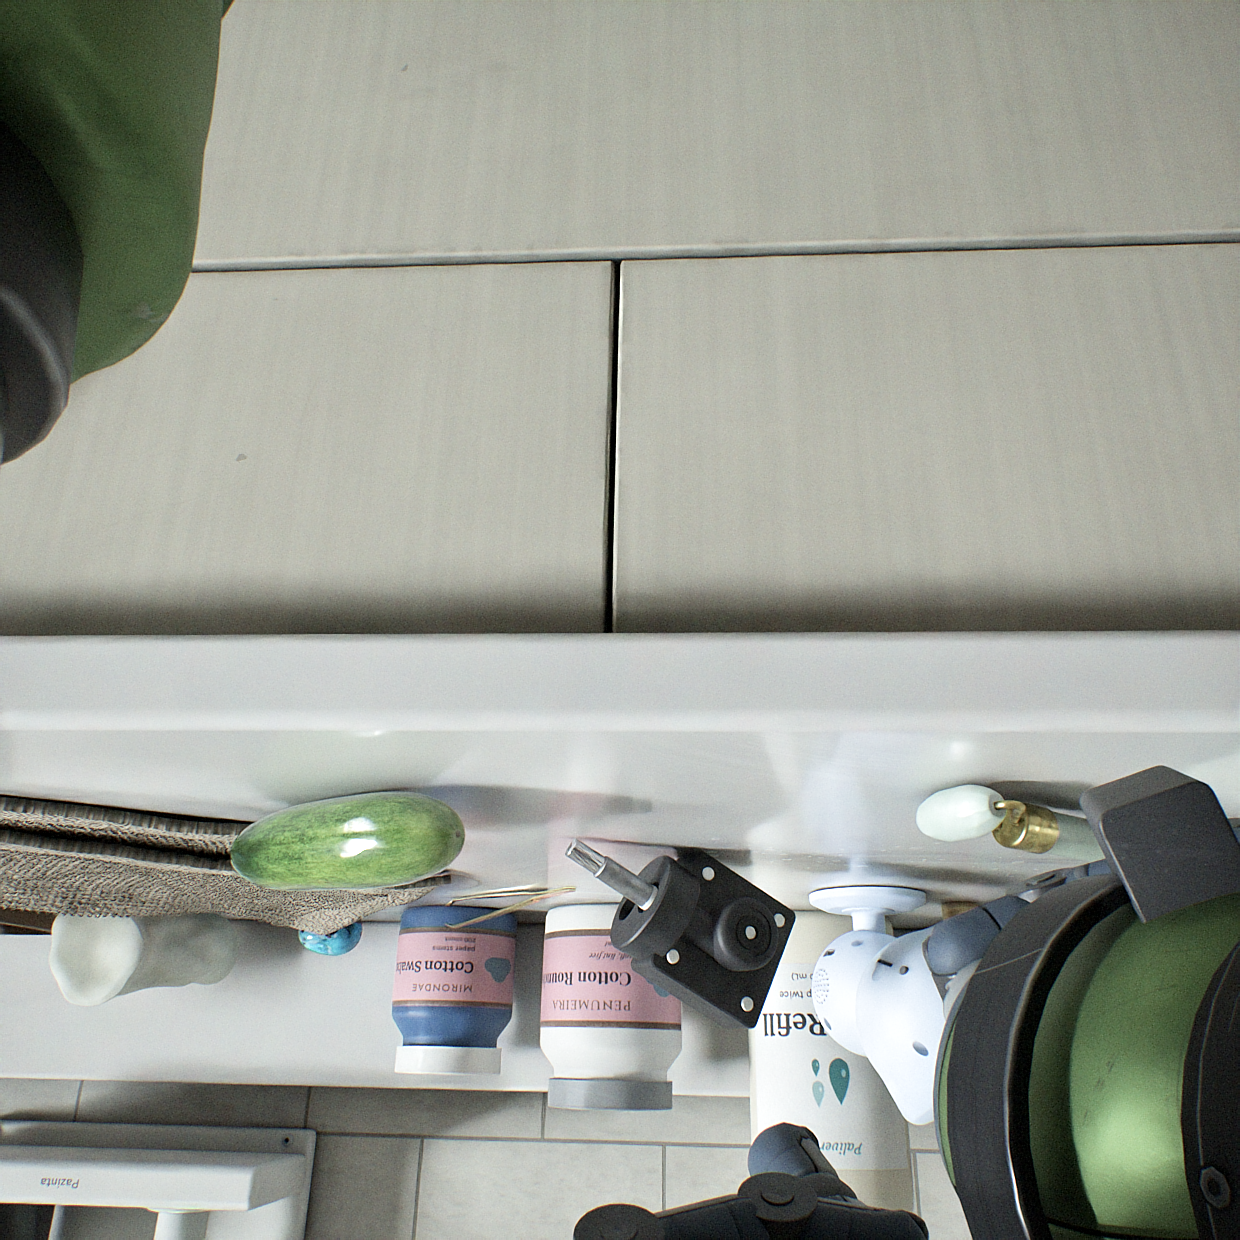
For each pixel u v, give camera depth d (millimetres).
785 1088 559
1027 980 128
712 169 379
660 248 366
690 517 323
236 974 679
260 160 395
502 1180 644
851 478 324
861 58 396
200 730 283
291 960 680
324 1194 647
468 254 371
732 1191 634
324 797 355
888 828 382
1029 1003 127
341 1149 657
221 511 334
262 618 318
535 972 667
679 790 335
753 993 418
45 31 68
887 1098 558
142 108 76
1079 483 319
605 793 341
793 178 374
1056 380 334
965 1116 128
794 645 277
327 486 336
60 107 72
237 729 282
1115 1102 119
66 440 349
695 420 336
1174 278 346
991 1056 127
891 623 304
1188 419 325
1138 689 266
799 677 273
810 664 275
